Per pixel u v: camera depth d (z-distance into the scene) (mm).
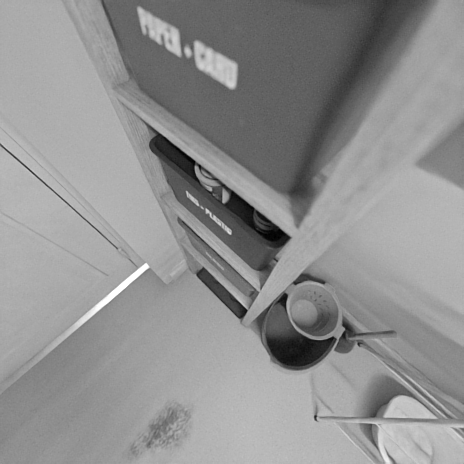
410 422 612
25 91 343
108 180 546
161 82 293
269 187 278
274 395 1040
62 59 351
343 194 172
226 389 1047
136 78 337
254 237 368
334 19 122
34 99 356
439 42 92
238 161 287
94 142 464
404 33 158
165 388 1045
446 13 86
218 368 1083
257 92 191
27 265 736
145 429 981
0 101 332
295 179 240
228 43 180
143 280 1268
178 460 940
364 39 125
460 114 101
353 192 165
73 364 1083
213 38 187
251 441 968
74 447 955
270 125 206
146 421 992
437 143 429
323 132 184
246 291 720
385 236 651
